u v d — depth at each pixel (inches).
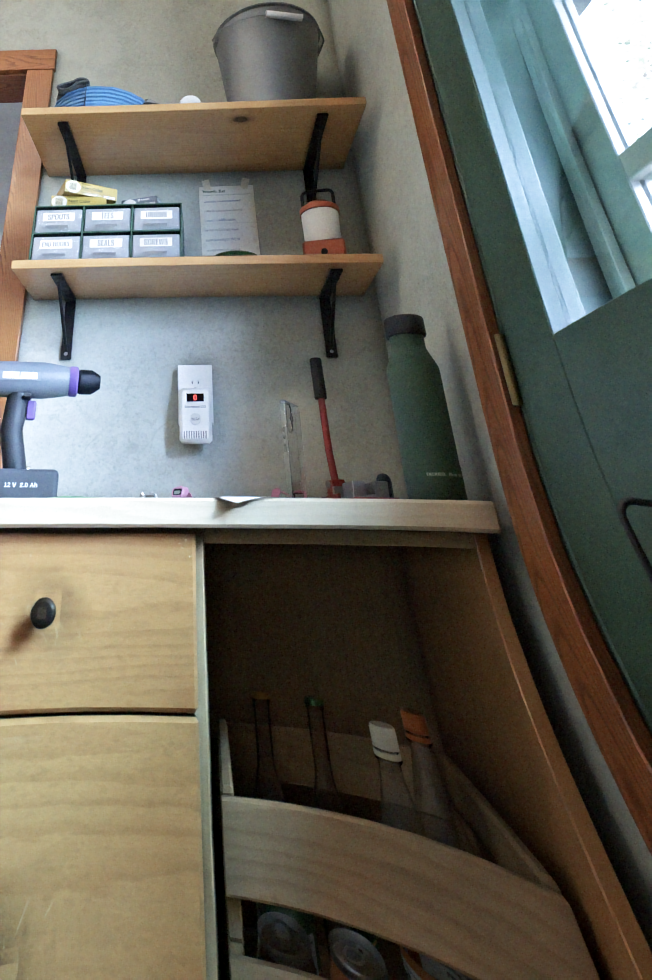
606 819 30.99
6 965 28.56
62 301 54.06
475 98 35.70
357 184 62.63
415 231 46.22
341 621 45.03
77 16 76.52
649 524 23.90
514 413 31.51
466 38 37.34
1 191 125.29
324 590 45.93
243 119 56.13
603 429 25.45
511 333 32.28
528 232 31.03
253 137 58.63
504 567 34.51
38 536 34.27
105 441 52.13
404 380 37.58
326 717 42.90
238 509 33.44
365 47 58.67
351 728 42.67
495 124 34.24
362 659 44.06
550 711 32.71
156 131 57.84
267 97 57.12
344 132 57.87
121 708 30.72
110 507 33.86
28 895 28.96
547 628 31.33
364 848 31.18
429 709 42.99
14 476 39.69
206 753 30.51
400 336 39.25
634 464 24.06
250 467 50.50
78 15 76.59
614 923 29.36
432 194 40.82
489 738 35.52
